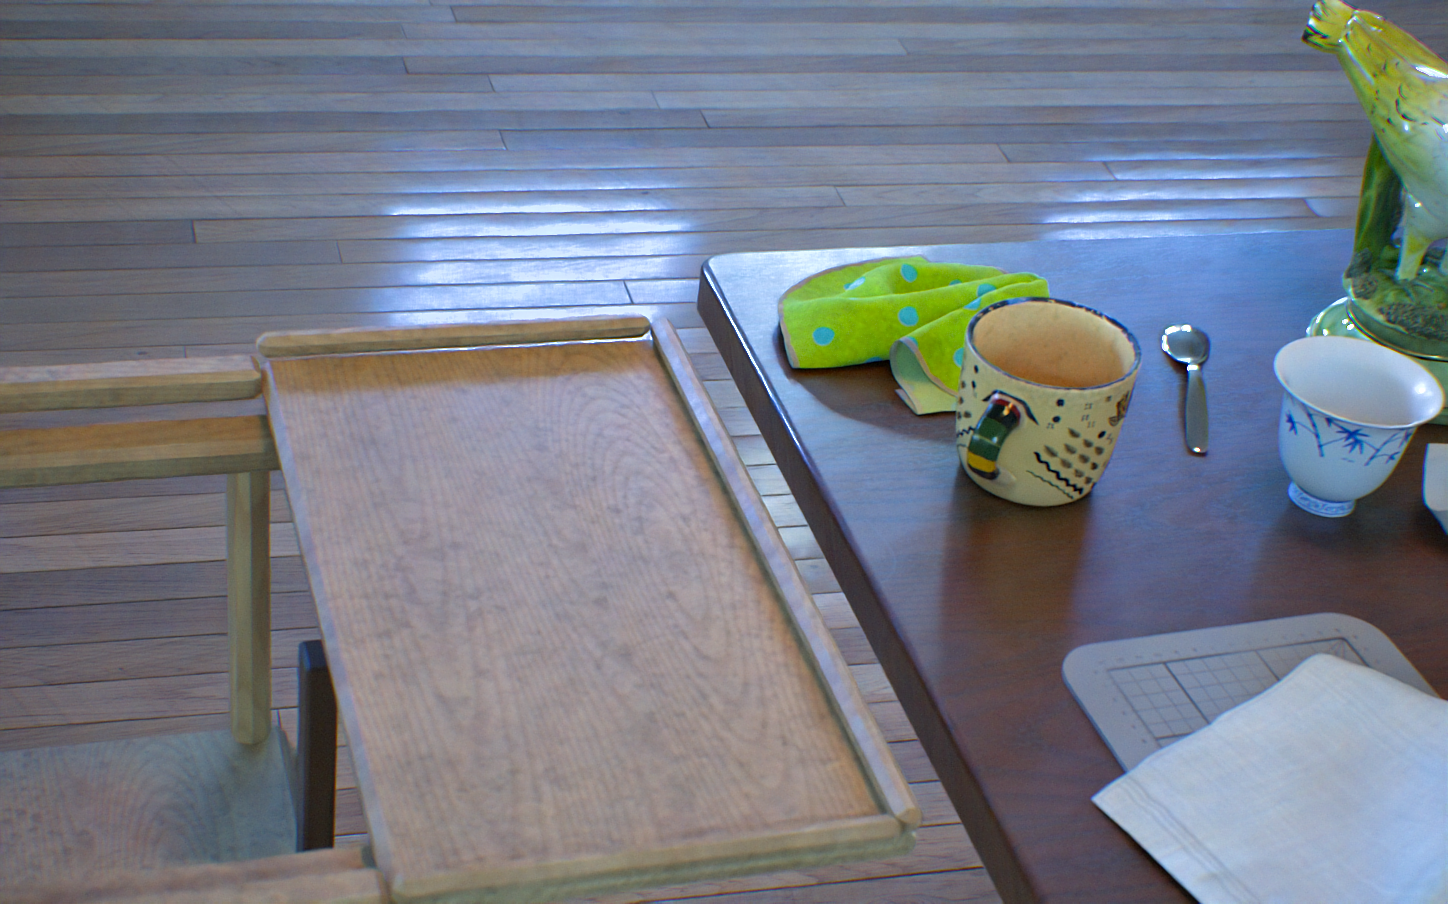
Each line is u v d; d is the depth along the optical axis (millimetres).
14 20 3268
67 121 3042
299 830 1146
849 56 3495
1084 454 1198
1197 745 1071
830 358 1309
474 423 1188
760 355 1316
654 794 977
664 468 1175
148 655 2196
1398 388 1244
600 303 2820
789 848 947
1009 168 3249
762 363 1310
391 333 1227
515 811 959
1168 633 1147
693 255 2944
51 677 2156
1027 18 3693
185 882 929
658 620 1074
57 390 1170
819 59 3474
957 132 3325
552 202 3014
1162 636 1140
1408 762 1065
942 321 1311
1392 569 1215
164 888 925
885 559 1170
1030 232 3100
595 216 2998
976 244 1454
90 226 2830
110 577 2285
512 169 3076
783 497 2530
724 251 2962
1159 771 1053
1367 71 1328
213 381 1193
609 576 1097
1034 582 1169
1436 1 3959
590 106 3256
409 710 1003
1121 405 1193
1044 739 1070
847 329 1313
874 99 3382
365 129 3121
